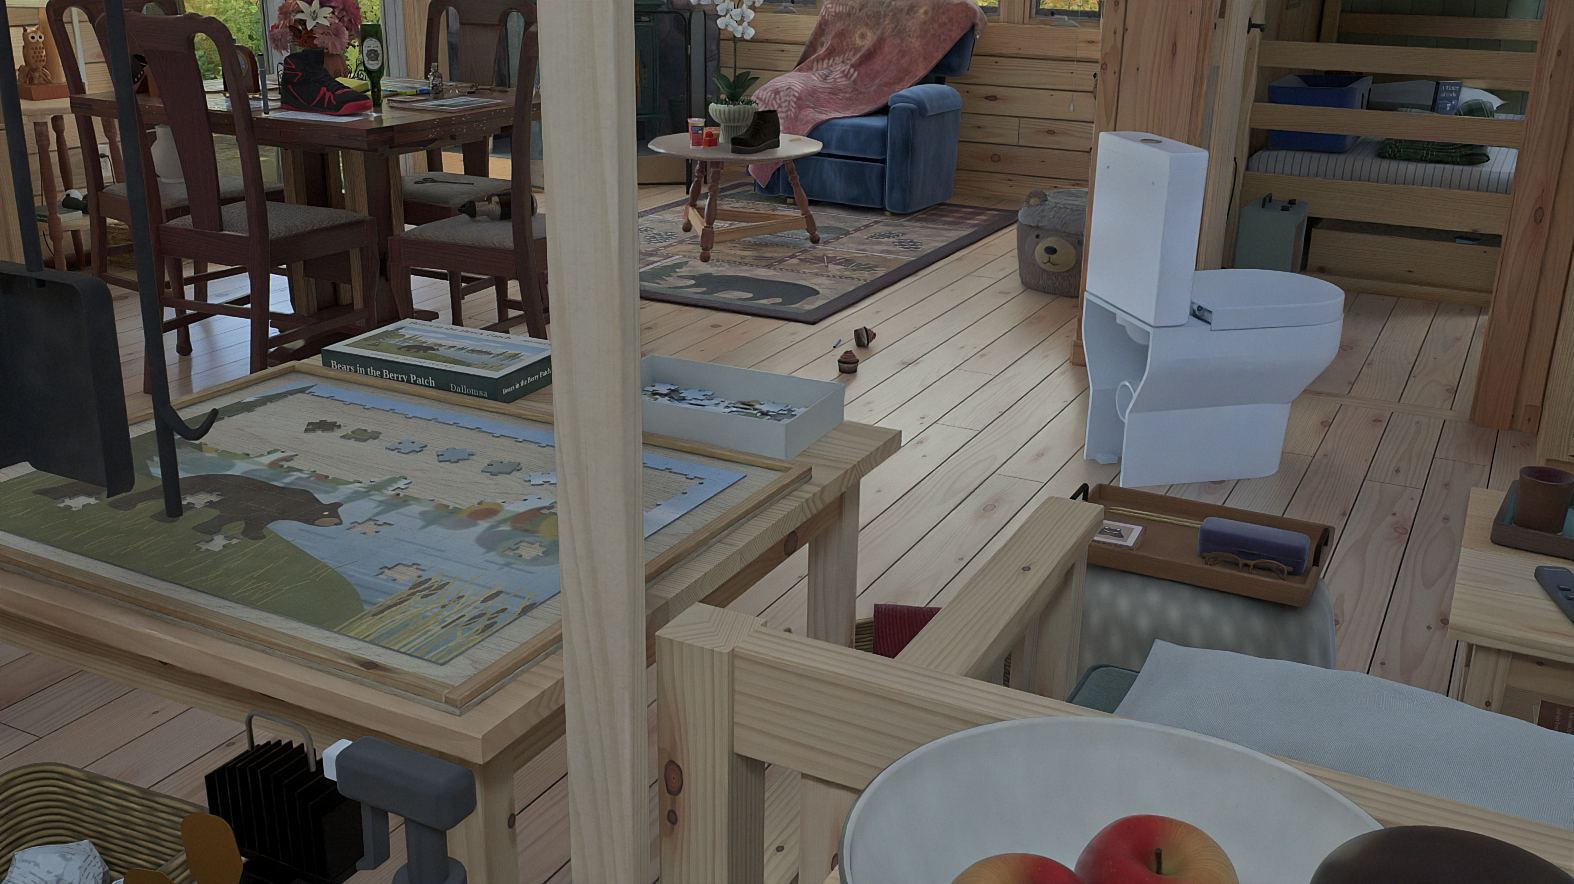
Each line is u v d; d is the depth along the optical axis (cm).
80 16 541.6
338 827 89.2
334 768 82.5
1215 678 154.6
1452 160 526.0
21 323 93.1
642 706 85.0
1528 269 385.0
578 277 76.2
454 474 154.9
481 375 177.4
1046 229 526.0
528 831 218.7
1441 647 279.2
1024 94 696.0
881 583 301.5
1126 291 344.8
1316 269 552.6
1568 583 200.7
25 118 529.0
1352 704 147.4
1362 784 81.6
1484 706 197.7
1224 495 350.8
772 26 742.8
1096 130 427.4
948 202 701.7
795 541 161.2
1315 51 522.5
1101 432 370.7
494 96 436.0
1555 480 218.3
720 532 141.1
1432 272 534.6
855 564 176.4
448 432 167.2
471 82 474.3
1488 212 512.4
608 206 74.1
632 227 75.5
